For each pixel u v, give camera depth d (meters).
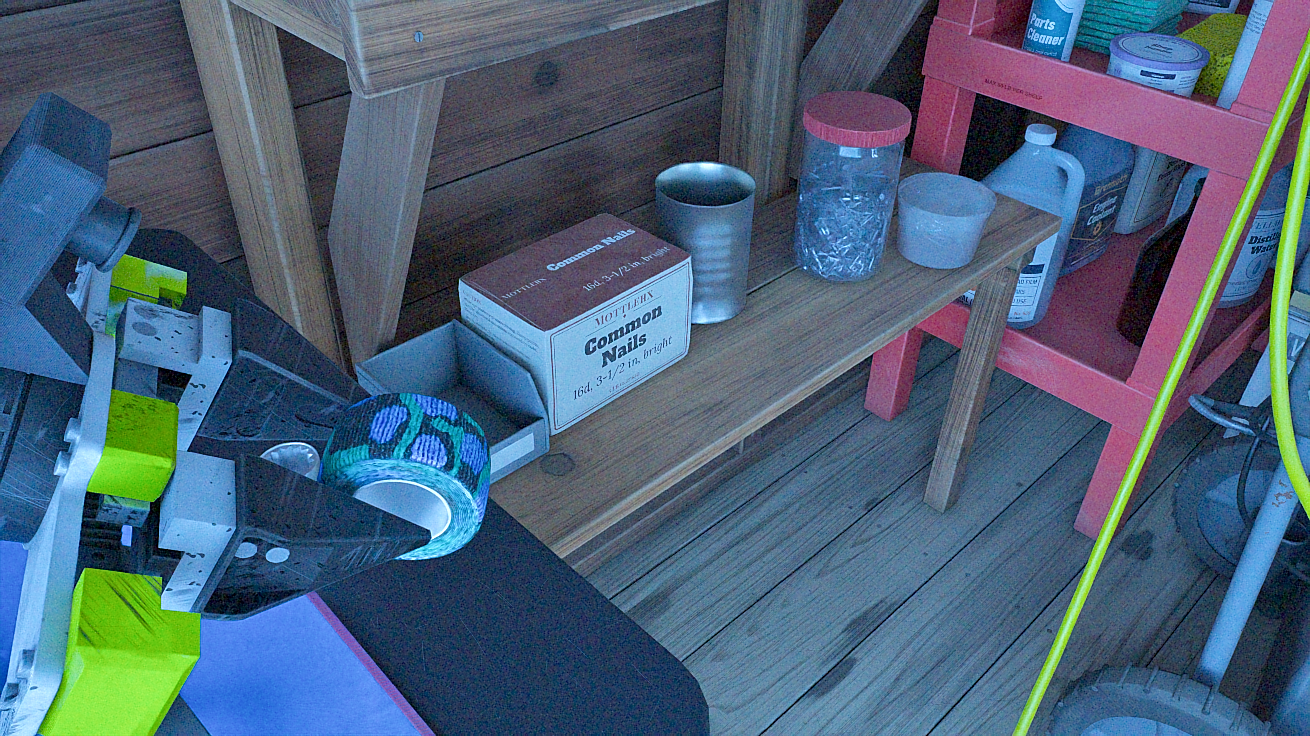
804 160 1.306
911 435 1.707
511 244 1.165
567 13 0.665
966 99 1.404
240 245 0.927
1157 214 1.832
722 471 1.578
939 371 1.856
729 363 1.015
